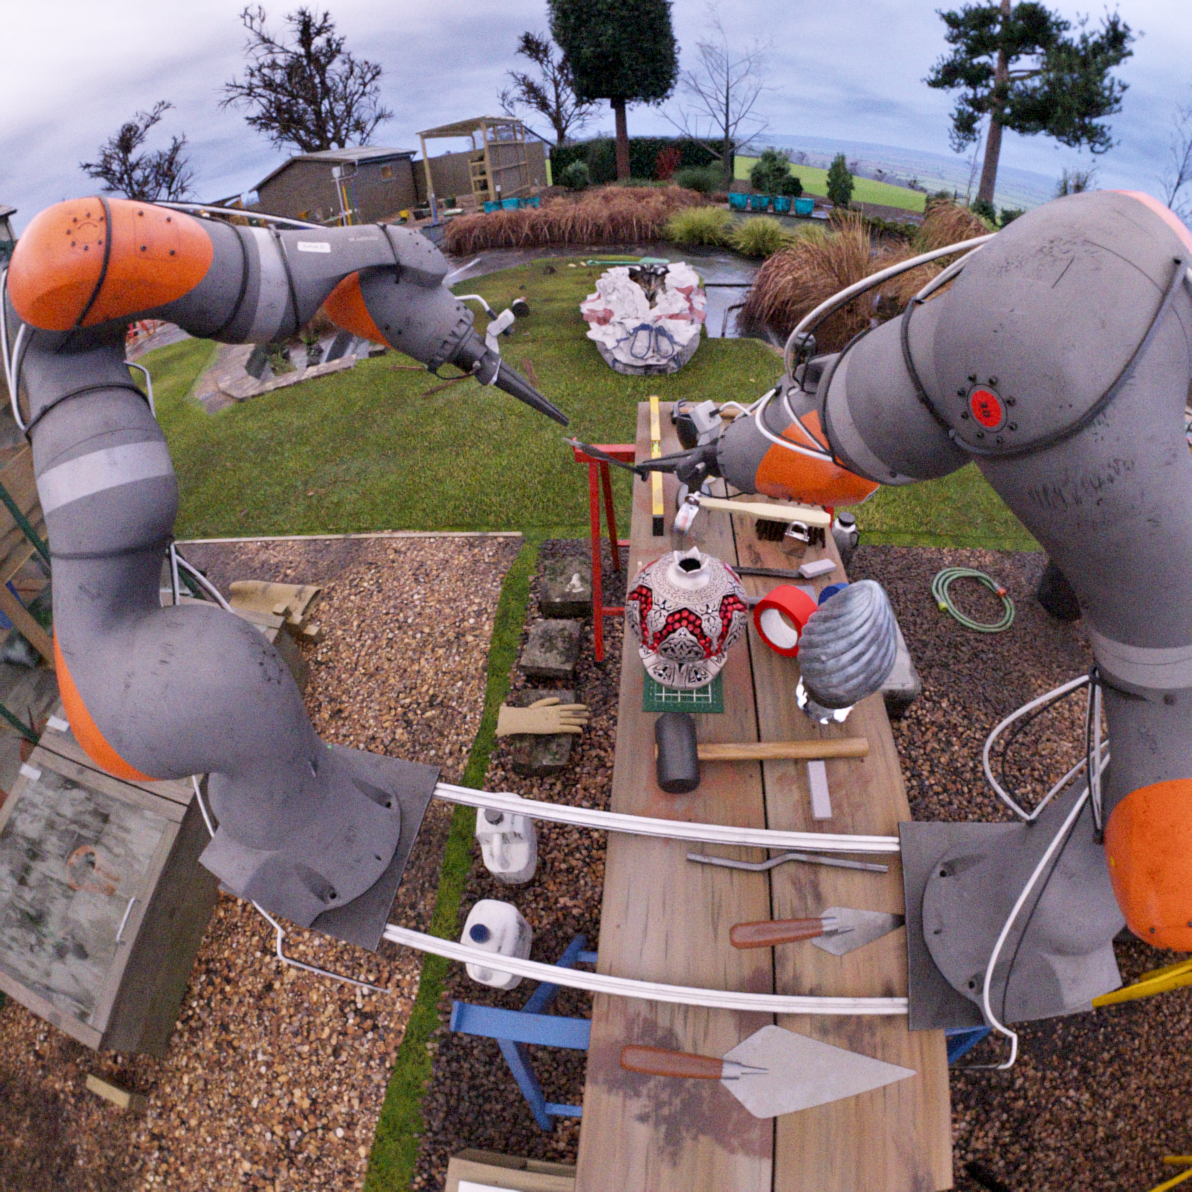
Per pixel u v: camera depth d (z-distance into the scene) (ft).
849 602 2.232
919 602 6.346
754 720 2.752
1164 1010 2.551
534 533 7.809
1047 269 0.544
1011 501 0.796
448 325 2.149
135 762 1.297
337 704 5.914
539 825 4.801
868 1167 1.260
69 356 1.176
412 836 2.339
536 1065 3.334
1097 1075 2.419
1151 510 0.590
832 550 3.617
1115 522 0.634
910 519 7.498
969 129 40.427
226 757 1.438
